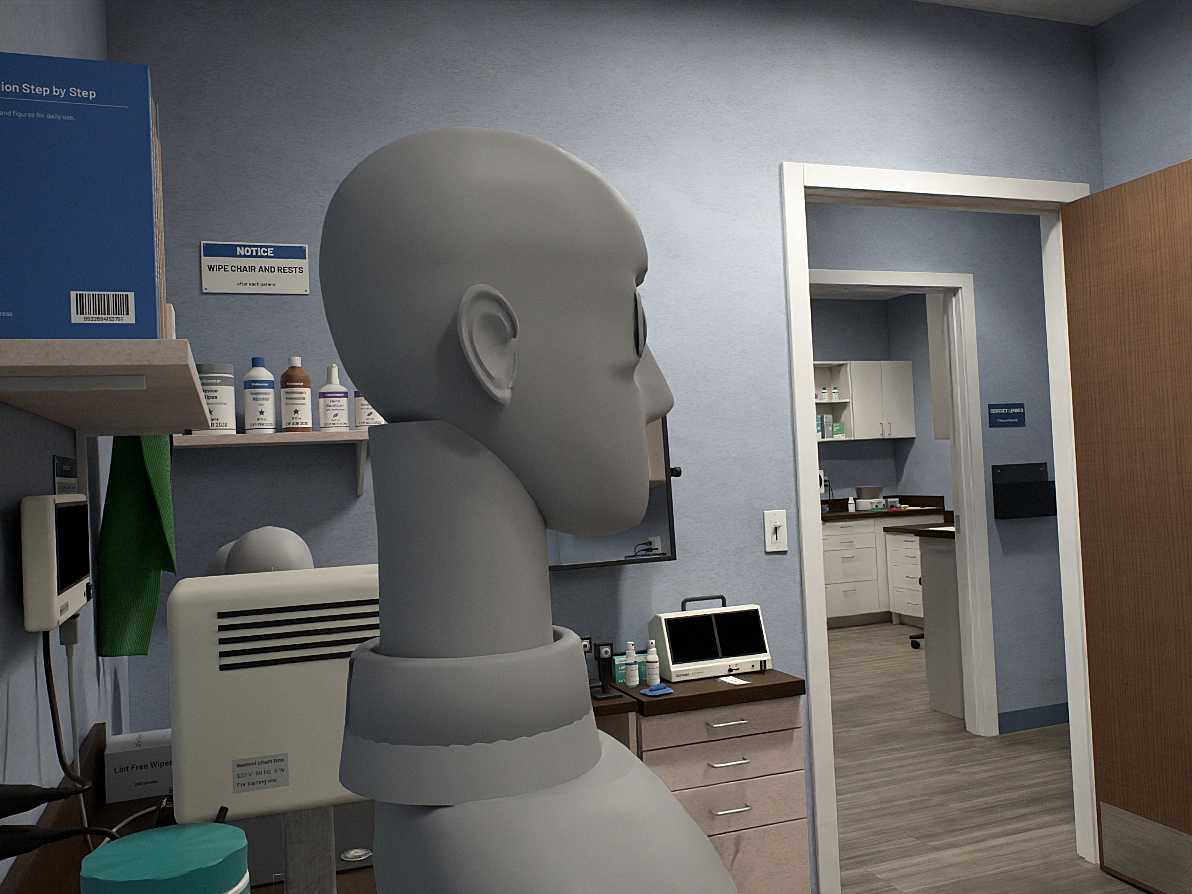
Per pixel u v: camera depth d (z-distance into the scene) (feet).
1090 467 10.227
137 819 4.818
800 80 9.490
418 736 1.421
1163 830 9.534
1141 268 9.547
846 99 9.660
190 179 7.593
